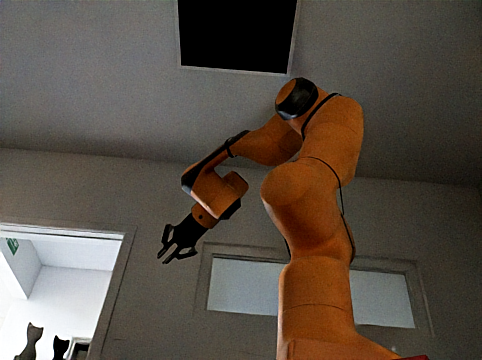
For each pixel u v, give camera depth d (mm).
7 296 4576
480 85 2474
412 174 2985
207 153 2977
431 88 2511
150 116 2789
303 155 853
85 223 2661
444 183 3024
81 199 2798
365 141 2812
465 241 2709
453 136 2738
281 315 675
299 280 683
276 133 1131
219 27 2300
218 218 1281
